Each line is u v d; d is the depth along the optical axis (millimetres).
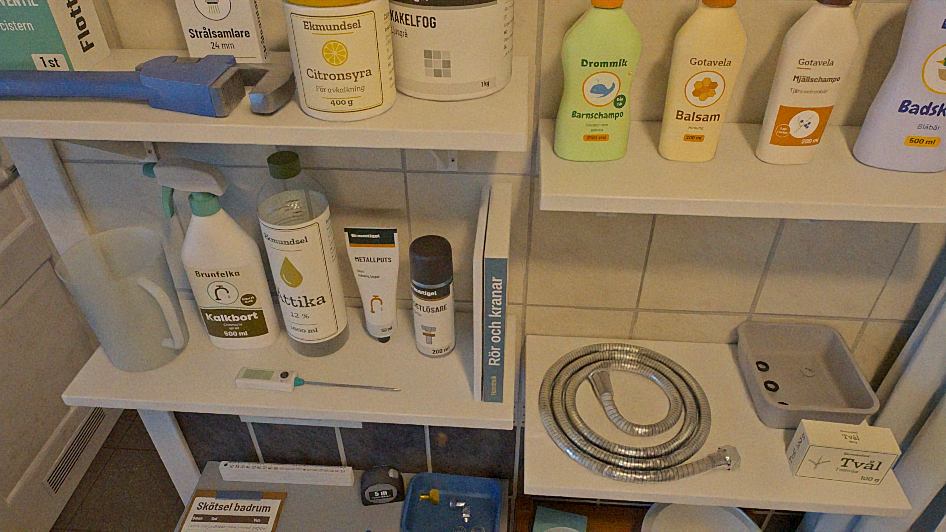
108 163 787
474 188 769
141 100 572
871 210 557
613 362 841
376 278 770
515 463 1095
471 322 866
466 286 863
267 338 822
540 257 824
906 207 553
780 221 766
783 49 560
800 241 780
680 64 564
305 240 704
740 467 725
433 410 744
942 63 539
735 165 613
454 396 761
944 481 757
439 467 1117
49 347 1936
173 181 687
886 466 683
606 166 613
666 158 622
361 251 754
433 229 810
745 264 807
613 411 773
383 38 511
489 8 525
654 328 884
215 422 1086
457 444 1074
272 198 740
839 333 830
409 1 517
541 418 784
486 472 1116
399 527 1045
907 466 791
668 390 804
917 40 539
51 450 1946
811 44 540
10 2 576
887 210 556
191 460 1144
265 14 661
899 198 562
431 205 788
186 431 1108
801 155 605
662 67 664
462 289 867
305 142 533
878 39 632
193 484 1185
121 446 2209
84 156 782
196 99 532
